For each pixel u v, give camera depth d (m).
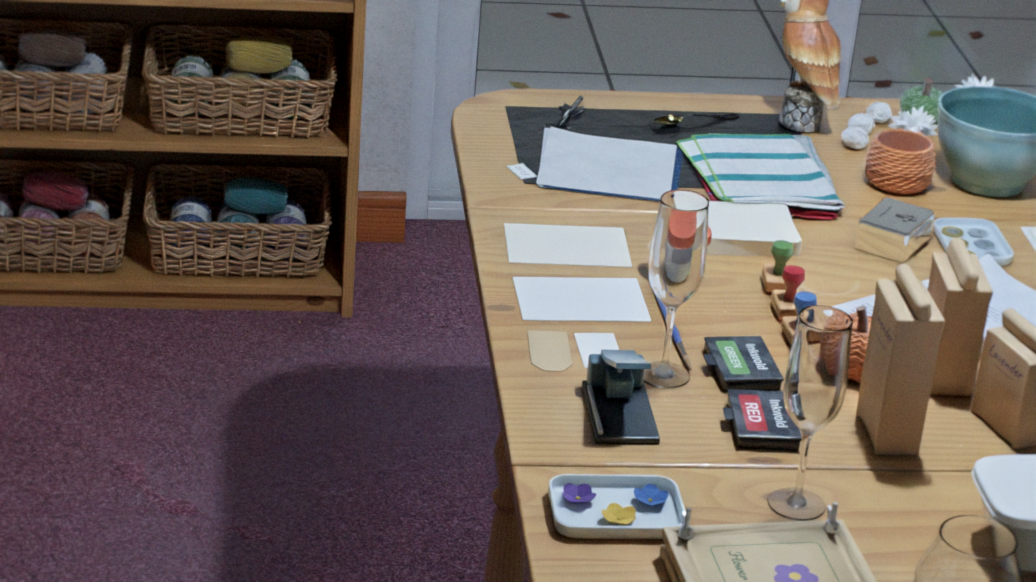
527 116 3.093
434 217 4.488
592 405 2.384
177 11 4.106
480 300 2.633
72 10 4.088
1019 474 2.215
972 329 2.440
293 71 4.020
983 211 2.921
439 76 4.418
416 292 4.208
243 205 4.110
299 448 3.693
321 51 4.131
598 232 2.783
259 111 3.932
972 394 2.490
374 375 3.922
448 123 4.467
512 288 2.636
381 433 3.753
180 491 3.554
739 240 2.746
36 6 4.078
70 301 4.059
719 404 2.430
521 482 2.264
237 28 4.106
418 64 4.331
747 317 2.614
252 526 3.478
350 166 3.963
